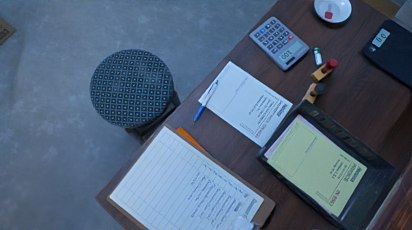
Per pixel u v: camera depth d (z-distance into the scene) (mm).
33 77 1454
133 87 935
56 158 1339
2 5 1572
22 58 1483
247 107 644
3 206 1274
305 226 574
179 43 1523
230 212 554
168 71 974
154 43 1520
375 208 586
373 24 712
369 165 607
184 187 566
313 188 590
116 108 919
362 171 602
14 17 1552
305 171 600
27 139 1362
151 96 931
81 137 1369
